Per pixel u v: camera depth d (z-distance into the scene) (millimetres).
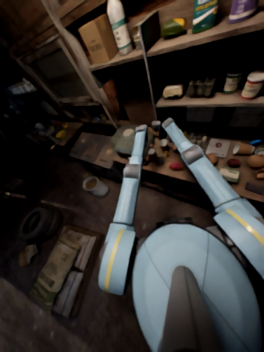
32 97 2236
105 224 1860
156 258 279
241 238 277
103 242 1726
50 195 2601
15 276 1872
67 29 903
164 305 234
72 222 2066
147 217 1718
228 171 814
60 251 1459
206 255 255
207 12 477
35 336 1403
